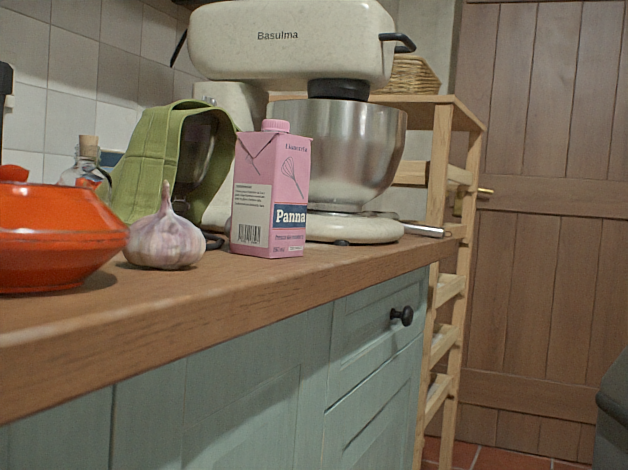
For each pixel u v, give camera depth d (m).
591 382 2.150
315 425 0.655
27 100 0.858
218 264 0.484
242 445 0.505
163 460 0.400
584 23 2.115
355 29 0.774
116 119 1.026
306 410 0.627
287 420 0.604
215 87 0.863
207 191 0.698
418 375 1.131
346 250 0.685
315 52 0.791
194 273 0.426
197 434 0.449
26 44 0.847
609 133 2.104
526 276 2.202
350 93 0.806
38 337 0.244
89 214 0.321
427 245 0.909
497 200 2.207
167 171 0.597
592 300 2.139
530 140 2.181
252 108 0.880
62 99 0.915
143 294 0.333
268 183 0.543
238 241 0.565
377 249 0.727
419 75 1.349
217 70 0.856
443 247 1.029
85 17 0.942
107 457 0.349
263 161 0.546
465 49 2.237
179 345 0.336
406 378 1.042
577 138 2.135
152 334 0.312
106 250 0.325
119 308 0.294
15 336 0.235
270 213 0.543
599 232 2.125
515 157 2.199
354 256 0.623
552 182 2.150
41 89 0.878
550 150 2.163
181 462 0.435
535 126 2.175
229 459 0.486
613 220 2.110
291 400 0.606
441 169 1.230
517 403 2.212
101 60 0.981
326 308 0.653
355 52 0.776
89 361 0.272
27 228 0.288
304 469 0.638
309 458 0.648
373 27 0.775
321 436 0.676
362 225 0.751
